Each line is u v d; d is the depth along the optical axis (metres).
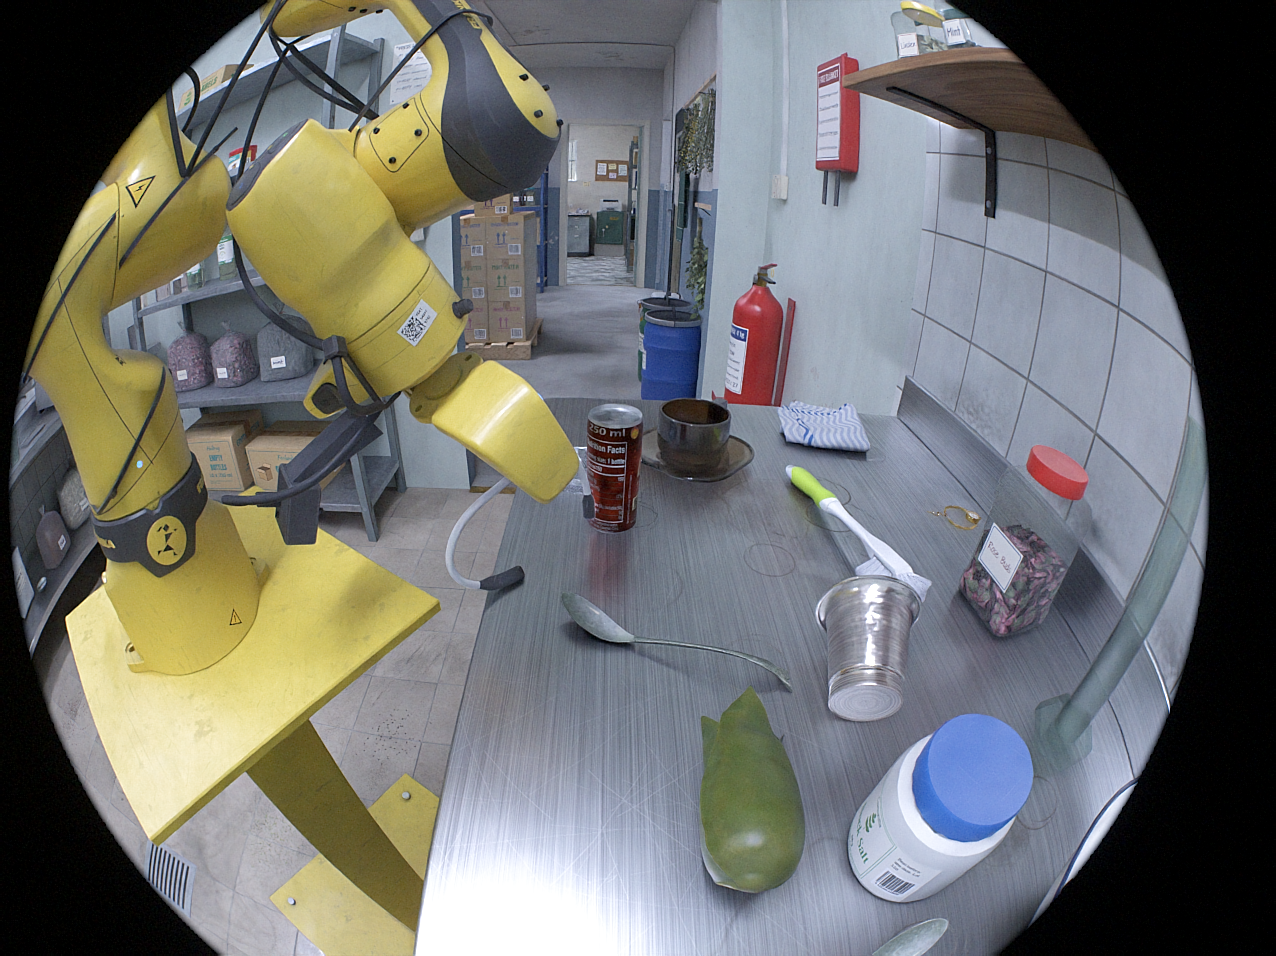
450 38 0.225
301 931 0.705
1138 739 0.241
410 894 0.710
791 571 0.522
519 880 0.264
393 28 1.270
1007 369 0.579
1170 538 0.269
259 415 2.017
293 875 0.845
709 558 0.538
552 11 2.852
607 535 0.566
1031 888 0.190
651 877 0.269
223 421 1.925
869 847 0.242
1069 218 0.375
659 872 0.272
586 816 0.306
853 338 1.107
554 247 6.061
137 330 1.452
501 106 0.246
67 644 1.179
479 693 0.389
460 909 0.241
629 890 0.261
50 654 1.077
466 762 0.336
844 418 0.797
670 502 0.623
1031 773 0.201
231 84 0.184
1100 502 0.401
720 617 0.467
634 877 0.269
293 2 0.178
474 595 1.739
